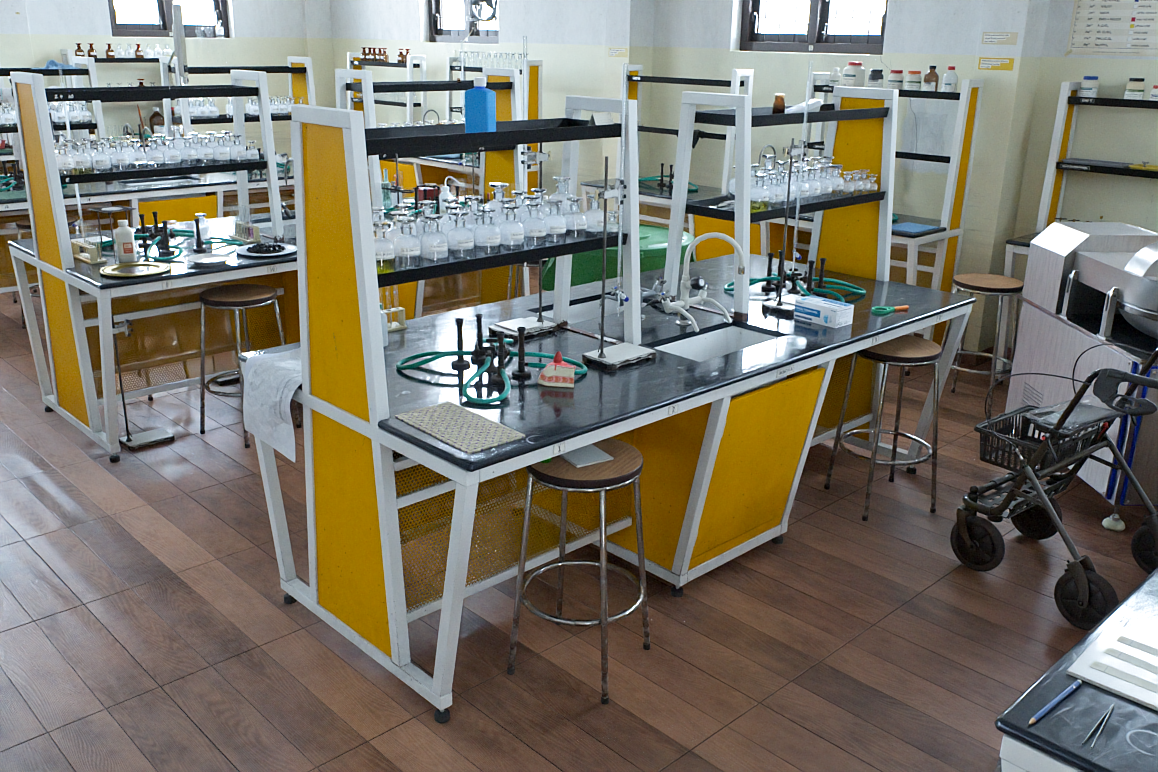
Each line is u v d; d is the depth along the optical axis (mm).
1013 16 5356
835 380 4222
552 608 3341
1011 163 5601
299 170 2687
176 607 3306
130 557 3613
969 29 5781
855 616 3327
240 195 5110
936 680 3000
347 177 2525
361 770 2592
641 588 2993
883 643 3179
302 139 2657
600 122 3094
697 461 3224
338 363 2770
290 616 3267
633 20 7267
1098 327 4094
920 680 2998
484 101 2771
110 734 2707
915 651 3141
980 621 3310
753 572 3589
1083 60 5385
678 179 3761
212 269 4331
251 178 6989
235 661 3030
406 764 2616
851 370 4070
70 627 3186
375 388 2649
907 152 5719
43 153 4183
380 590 2870
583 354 3179
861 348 3573
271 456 3248
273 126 10332
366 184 2525
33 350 4895
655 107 7566
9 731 2712
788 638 3197
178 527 3837
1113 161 5341
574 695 2901
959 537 3639
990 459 3542
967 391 5495
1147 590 1905
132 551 3655
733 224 6268
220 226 5265
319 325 2801
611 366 3099
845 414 4349
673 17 7270
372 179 5251
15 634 3145
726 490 3357
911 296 4076
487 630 3211
